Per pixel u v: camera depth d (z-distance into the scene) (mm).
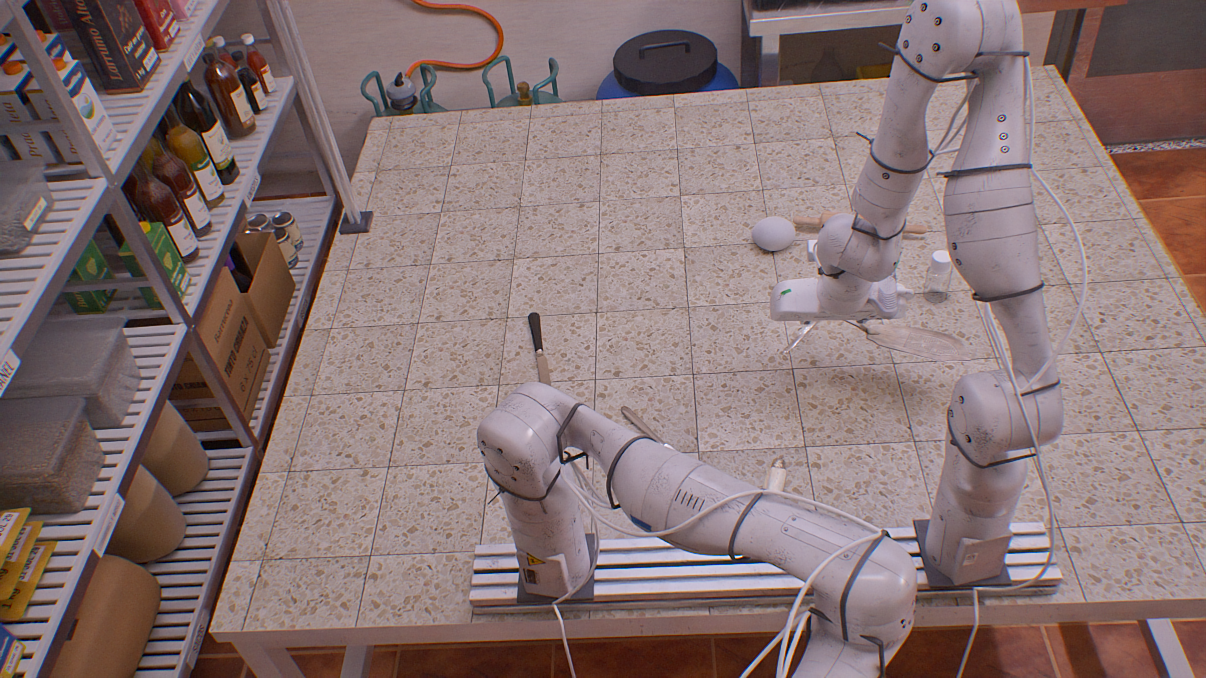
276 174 3182
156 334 2093
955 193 1070
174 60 2135
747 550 948
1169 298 1656
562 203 2007
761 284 1779
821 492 1453
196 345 2152
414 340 1767
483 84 2942
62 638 1632
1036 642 1999
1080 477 1426
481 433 1125
